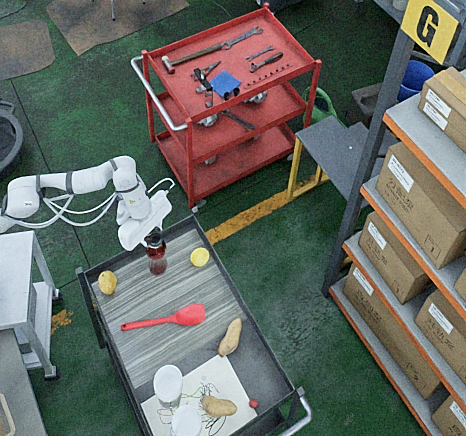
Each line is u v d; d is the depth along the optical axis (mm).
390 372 2611
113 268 2233
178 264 2252
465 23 3611
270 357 2039
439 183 1992
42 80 3875
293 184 3209
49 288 2749
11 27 4200
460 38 3689
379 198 2231
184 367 2007
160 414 1909
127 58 4038
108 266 2234
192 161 2865
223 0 4491
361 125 3224
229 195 3337
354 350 2797
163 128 3642
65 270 3009
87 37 4158
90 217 3215
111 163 1939
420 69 3758
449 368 2231
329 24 4348
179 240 2319
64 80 3882
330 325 2871
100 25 4247
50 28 4213
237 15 4379
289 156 3456
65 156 3477
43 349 2458
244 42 3090
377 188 2244
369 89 3596
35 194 1901
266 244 3144
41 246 3093
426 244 2060
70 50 4071
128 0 4445
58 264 3030
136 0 4448
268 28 3170
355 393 2671
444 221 1924
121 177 1895
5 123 3557
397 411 2628
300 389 1925
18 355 2189
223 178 3272
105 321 2101
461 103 1830
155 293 2174
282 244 3147
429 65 4097
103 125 3642
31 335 2307
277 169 3468
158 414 1909
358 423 2590
